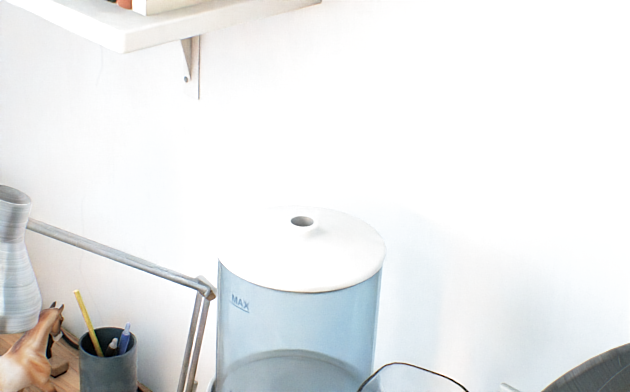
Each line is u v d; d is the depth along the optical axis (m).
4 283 1.283
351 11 1.329
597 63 1.129
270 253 1.196
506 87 1.210
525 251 1.249
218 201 1.585
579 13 1.128
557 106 1.173
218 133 1.547
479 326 1.322
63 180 1.837
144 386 1.785
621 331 1.192
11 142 1.914
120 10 1.237
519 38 1.183
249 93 1.484
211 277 1.641
